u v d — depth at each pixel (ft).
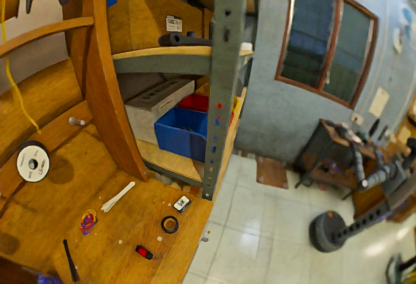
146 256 0.963
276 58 3.315
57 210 0.899
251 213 3.937
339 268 1.852
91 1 0.377
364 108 2.571
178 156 1.699
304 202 4.070
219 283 2.387
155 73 2.140
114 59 0.852
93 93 0.932
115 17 0.771
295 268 2.400
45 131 0.705
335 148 4.040
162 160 1.637
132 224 1.247
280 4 2.167
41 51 0.475
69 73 0.804
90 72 0.782
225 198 4.375
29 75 0.462
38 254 0.502
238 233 3.460
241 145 6.026
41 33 0.227
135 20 0.827
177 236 1.203
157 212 1.390
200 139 1.407
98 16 0.478
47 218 0.756
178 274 0.911
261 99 4.382
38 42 0.401
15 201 0.412
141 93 1.999
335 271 1.841
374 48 1.263
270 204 4.145
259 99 4.413
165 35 0.851
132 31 0.867
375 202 2.142
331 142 2.915
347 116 3.134
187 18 1.460
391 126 1.974
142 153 1.713
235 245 3.189
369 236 2.122
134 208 1.395
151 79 2.103
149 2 0.828
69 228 1.020
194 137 1.421
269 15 2.539
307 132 4.310
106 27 0.577
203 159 1.596
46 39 0.460
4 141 0.332
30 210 0.566
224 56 0.598
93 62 0.706
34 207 0.619
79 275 0.656
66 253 0.757
